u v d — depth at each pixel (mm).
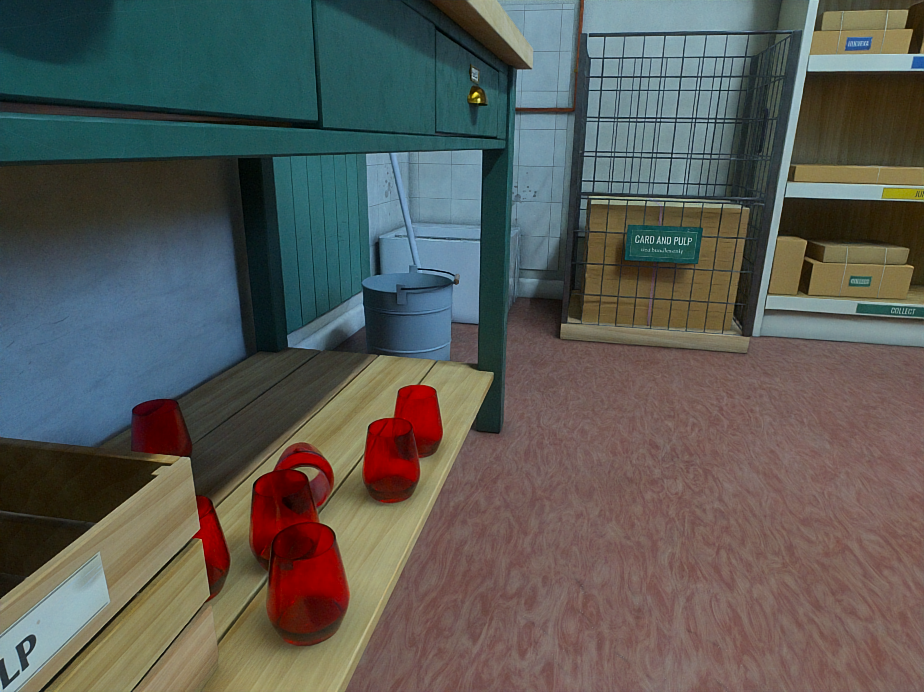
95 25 244
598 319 2179
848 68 1967
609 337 2182
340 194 2043
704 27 2359
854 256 2199
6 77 210
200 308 1378
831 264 2202
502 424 1520
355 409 1226
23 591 384
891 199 2056
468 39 872
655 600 952
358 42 497
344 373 1415
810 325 2257
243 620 684
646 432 1510
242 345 1558
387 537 832
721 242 2062
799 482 1296
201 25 306
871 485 1289
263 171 1413
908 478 1319
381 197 2436
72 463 558
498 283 1371
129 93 264
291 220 1732
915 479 1316
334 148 469
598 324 2185
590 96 2517
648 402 1687
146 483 551
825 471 1342
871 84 2277
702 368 1953
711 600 954
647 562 1039
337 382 1362
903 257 2186
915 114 2277
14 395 946
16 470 573
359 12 494
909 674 826
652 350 2117
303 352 1550
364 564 778
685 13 2357
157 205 1218
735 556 1058
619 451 1414
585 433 1499
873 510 1200
